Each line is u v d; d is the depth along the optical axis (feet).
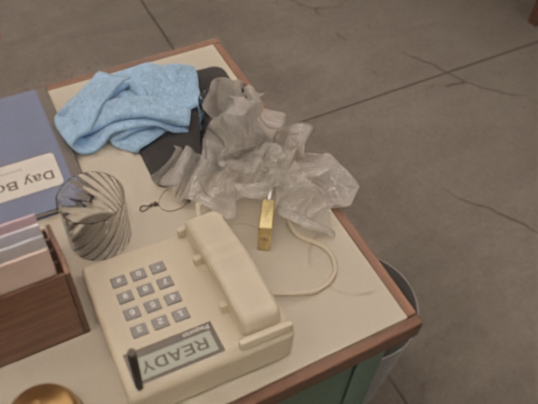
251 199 2.974
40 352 2.471
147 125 3.098
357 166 7.098
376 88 7.883
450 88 7.955
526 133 7.551
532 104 7.859
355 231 2.896
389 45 8.397
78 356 2.469
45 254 2.012
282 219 2.914
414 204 6.818
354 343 2.576
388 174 7.052
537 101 7.897
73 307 2.353
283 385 2.443
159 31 8.318
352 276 2.752
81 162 3.053
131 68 3.363
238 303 2.302
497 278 6.313
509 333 5.956
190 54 3.564
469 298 6.159
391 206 6.785
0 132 3.083
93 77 3.314
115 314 2.428
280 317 2.390
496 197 6.936
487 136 7.487
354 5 8.882
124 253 2.760
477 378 5.672
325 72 8.010
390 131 7.451
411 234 6.579
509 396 5.587
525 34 8.694
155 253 2.659
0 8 8.428
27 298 2.187
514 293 6.220
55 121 3.077
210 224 2.606
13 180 2.912
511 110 7.775
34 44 8.035
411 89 7.906
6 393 2.368
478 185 7.026
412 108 7.703
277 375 2.466
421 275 6.287
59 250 2.247
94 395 2.381
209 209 2.926
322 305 2.660
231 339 2.324
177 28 8.375
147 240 2.807
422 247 6.488
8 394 2.366
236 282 2.360
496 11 8.974
